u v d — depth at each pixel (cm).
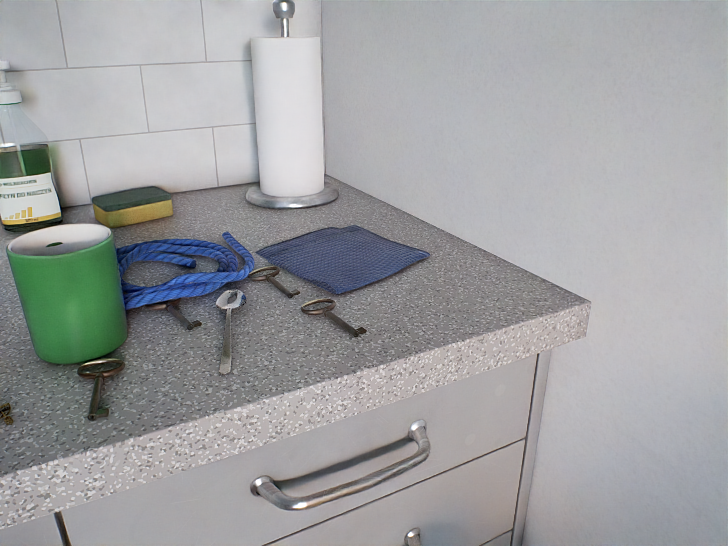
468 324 52.7
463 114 69.1
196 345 49.3
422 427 56.3
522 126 60.9
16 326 52.4
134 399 42.1
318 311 53.9
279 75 80.6
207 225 79.1
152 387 43.5
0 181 73.1
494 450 64.7
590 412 60.0
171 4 84.6
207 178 96.2
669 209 47.8
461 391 58.2
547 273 61.8
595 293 56.5
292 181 86.5
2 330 51.7
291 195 87.3
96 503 42.8
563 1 53.1
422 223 79.6
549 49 55.7
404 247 68.6
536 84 58.1
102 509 43.2
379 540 60.2
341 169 100.9
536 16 56.3
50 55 79.4
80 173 86.5
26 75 78.9
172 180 93.5
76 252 43.1
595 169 53.7
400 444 56.6
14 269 43.4
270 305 56.4
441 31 69.7
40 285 43.1
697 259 46.4
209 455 41.4
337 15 91.6
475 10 63.7
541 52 56.7
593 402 59.4
